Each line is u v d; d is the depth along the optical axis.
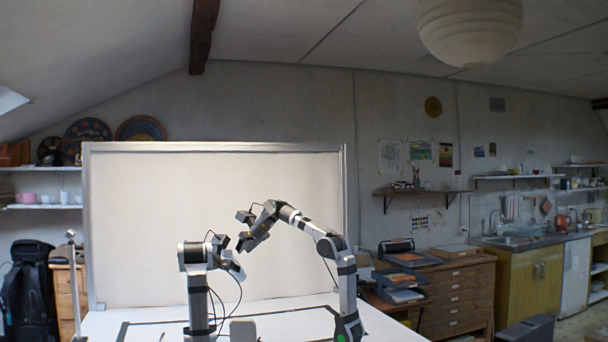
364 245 3.268
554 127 4.057
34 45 1.395
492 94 3.769
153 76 2.754
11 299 2.158
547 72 3.188
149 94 2.821
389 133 3.381
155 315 1.684
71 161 2.556
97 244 1.744
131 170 1.814
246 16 2.158
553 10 1.884
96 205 1.752
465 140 3.629
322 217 2.097
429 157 3.492
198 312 0.965
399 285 2.346
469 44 1.104
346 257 1.125
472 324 2.895
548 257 3.190
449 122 3.580
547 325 2.288
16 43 1.296
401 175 3.398
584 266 3.362
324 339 1.439
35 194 2.393
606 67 2.863
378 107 3.361
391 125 3.390
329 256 1.128
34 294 2.167
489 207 3.681
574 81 3.445
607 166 4.395
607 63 2.746
